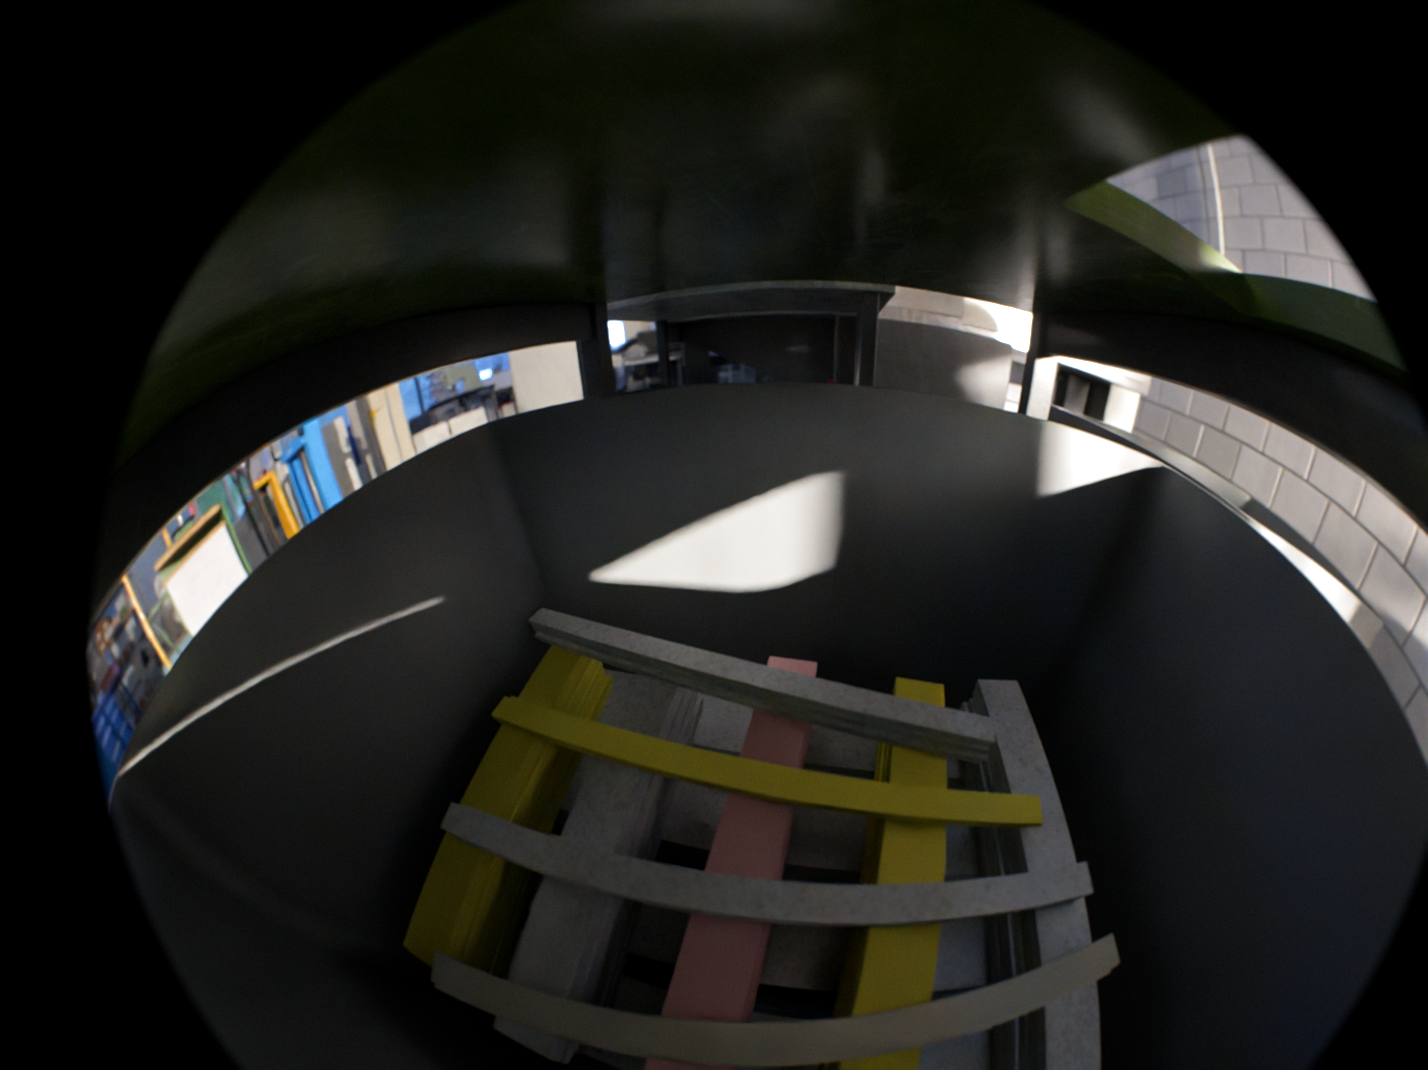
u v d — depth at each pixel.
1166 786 0.201
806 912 0.180
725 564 0.387
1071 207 0.079
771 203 0.159
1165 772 0.206
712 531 0.365
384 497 0.217
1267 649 0.117
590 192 0.106
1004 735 0.294
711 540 0.372
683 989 0.163
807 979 0.223
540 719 0.287
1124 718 0.275
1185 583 0.206
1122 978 0.158
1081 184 0.054
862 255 0.281
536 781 0.294
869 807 0.237
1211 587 0.176
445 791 0.306
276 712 0.124
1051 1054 0.104
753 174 0.115
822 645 0.433
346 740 0.193
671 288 0.445
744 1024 0.141
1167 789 0.198
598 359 0.504
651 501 0.353
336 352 0.122
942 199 0.122
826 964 0.231
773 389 0.273
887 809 0.235
